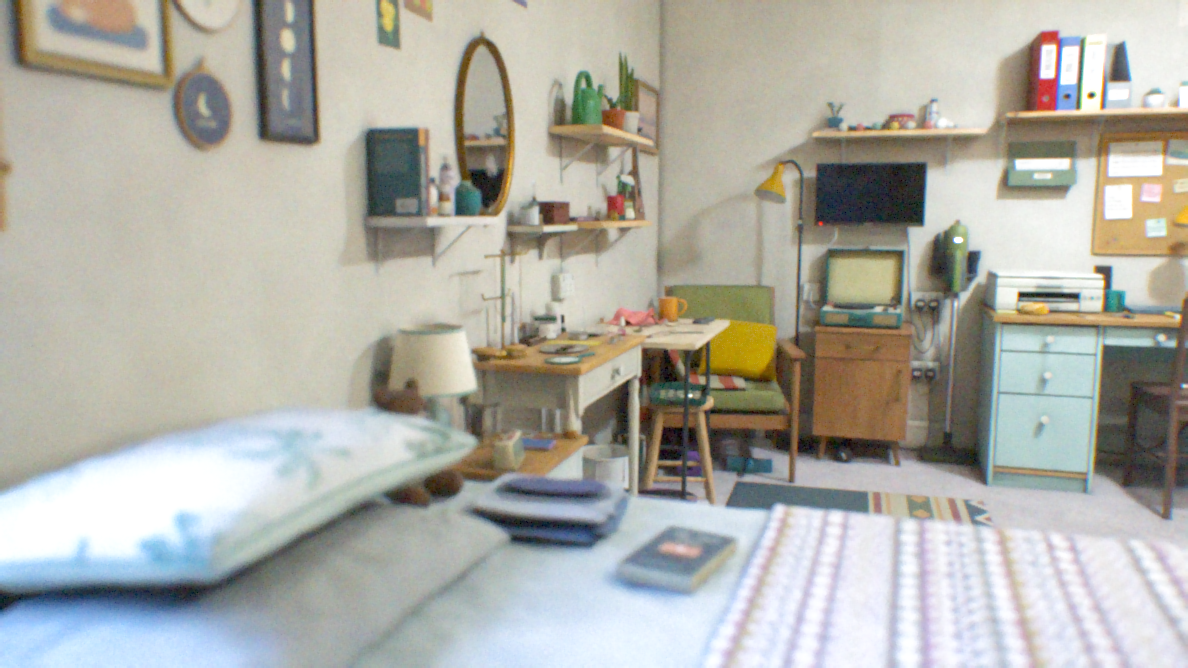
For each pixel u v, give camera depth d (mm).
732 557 1553
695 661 1184
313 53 1825
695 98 4628
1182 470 4138
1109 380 4220
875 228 4446
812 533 1608
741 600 1338
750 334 4259
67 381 1320
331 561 1173
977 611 1299
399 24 2169
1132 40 4021
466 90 2509
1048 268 4238
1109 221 4126
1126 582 1397
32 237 1256
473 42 2531
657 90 4542
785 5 4441
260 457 1129
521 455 2122
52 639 991
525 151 2965
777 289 4626
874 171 4317
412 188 2027
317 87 1839
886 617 1279
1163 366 4146
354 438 1287
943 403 4453
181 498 1013
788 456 4370
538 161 3080
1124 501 3690
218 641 977
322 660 1025
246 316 1688
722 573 1486
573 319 3502
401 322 2238
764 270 4633
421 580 1250
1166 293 4105
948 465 4216
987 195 4277
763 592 1368
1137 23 4007
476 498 1686
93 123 1345
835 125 4345
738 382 4014
